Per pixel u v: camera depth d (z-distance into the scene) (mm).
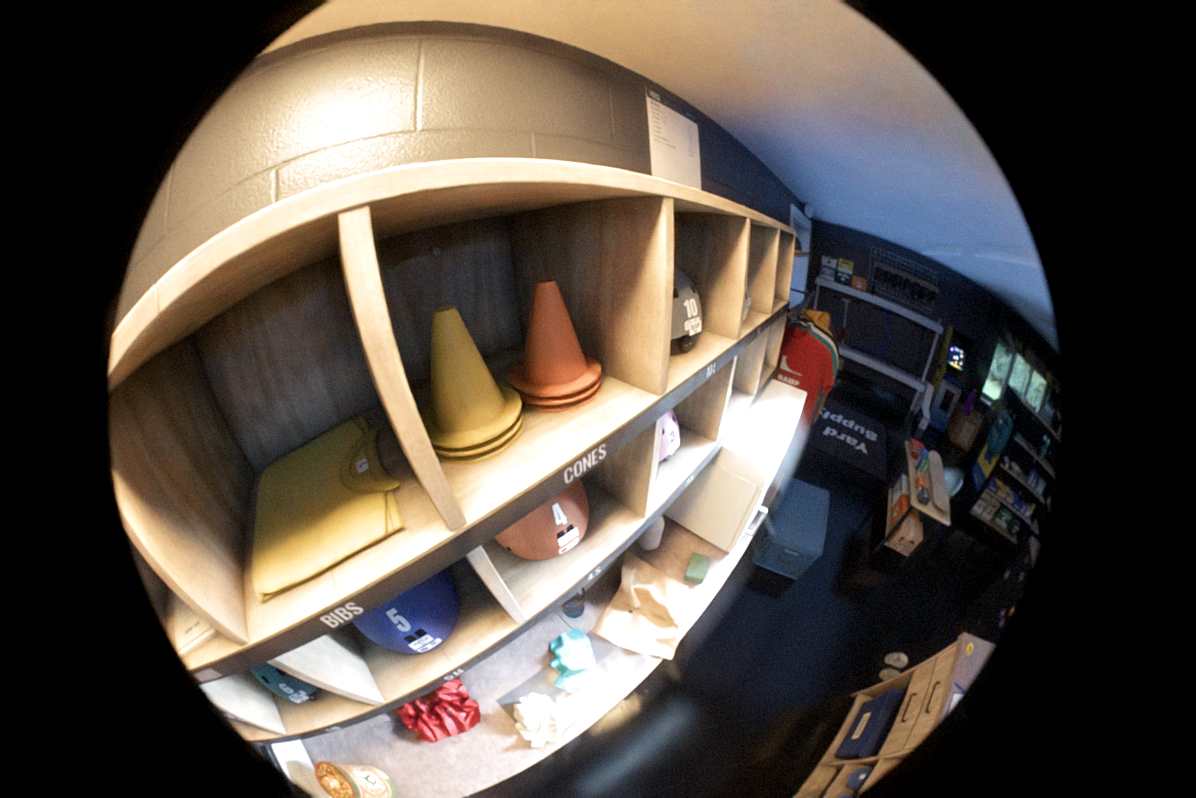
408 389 165
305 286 270
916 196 550
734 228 449
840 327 3508
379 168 277
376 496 247
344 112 180
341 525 210
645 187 234
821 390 1321
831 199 1513
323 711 145
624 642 664
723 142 826
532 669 604
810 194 1613
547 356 360
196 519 87
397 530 223
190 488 93
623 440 352
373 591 174
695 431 725
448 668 290
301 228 88
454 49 213
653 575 848
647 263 314
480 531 241
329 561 173
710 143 773
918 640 592
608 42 313
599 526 520
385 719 369
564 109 417
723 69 360
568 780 598
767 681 936
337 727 136
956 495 1351
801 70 233
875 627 904
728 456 743
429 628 300
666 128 609
